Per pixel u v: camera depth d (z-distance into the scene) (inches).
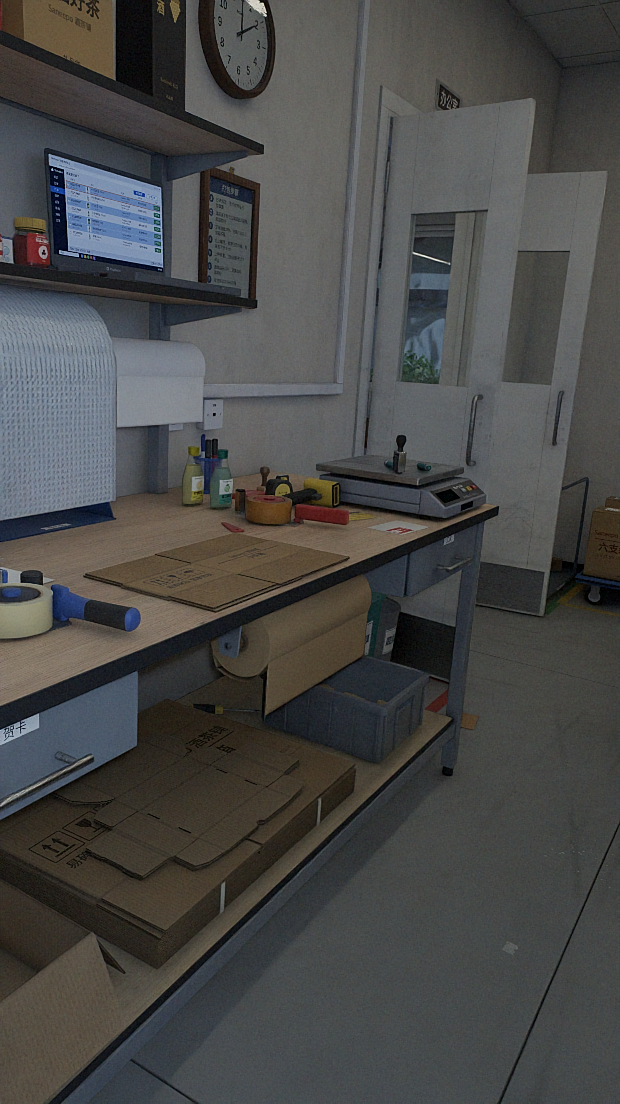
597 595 171.70
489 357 113.81
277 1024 61.41
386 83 115.26
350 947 69.61
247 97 88.20
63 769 38.84
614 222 176.89
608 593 182.43
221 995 63.75
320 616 63.11
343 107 107.01
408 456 124.18
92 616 44.61
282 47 94.05
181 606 50.09
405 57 118.52
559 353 150.84
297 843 70.19
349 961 68.04
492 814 91.11
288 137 97.99
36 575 47.57
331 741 86.78
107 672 40.83
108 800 68.91
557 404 150.67
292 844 69.61
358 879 78.48
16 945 55.18
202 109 84.61
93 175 70.77
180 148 74.42
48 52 53.61
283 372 105.99
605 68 172.85
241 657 58.91
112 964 54.07
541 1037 61.89
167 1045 59.08
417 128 115.08
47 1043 46.25
